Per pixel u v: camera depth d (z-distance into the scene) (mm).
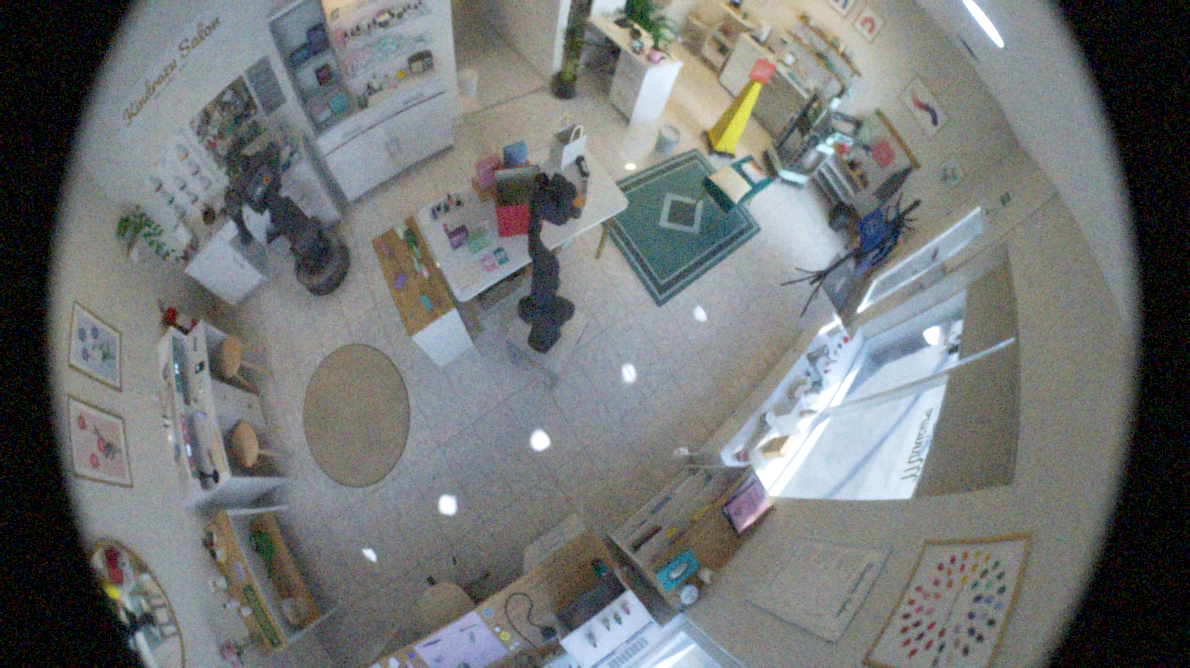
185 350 1268
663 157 3519
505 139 3202
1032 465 342
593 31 3135
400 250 1881
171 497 741
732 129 3350
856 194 3529
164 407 937
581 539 1588
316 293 2271
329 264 2227
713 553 1523
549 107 3460
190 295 1598
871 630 560
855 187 3657
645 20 3331
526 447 2390
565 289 2818
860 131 3190
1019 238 920
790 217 3687
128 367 616
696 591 1382
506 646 1324
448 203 2022
